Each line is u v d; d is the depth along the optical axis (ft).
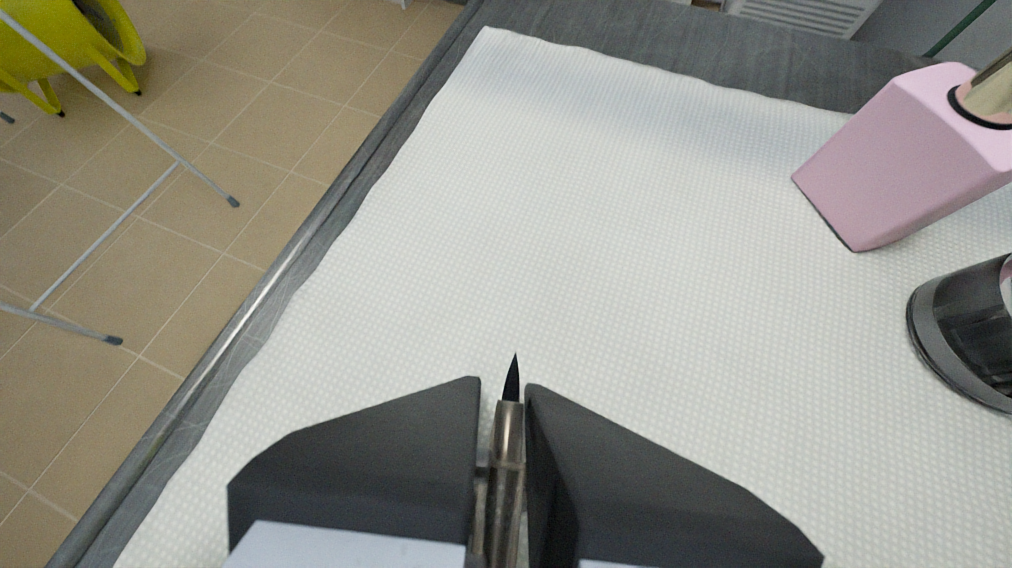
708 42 0.591
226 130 4.230
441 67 0.573
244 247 3.582
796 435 0.342
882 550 0.306
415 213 0.449
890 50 0.578
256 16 5.127
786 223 0.442
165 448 0.350
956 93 0.319
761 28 0.604
